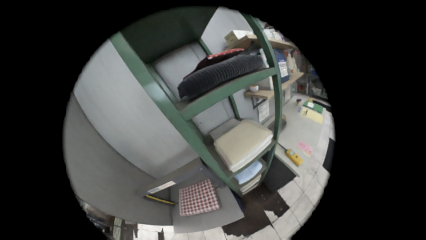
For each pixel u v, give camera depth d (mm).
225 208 409
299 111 428
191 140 158
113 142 412
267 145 281
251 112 580
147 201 453
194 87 118
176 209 554
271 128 583
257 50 278
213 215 404
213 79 115
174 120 129
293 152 309
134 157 530
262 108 571
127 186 388
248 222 574
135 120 403
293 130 408
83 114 186
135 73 71
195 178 741
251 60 101
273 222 370
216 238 560
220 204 449
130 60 55
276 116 211
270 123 592
